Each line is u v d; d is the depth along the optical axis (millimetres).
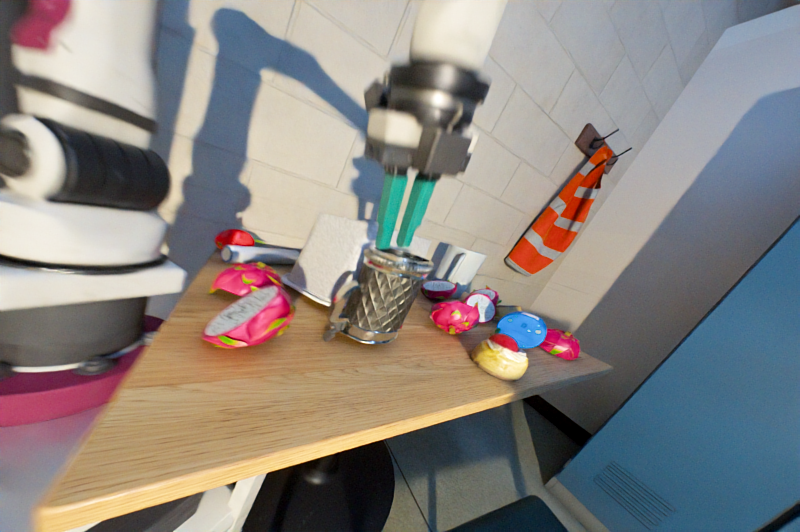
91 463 130
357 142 633
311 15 488
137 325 277
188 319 276
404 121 160
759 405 577
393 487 725
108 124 201
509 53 705
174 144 485
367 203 722
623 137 1132
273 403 199
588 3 744
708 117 1080
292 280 459
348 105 587
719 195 999
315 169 619
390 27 554
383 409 227
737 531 561
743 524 557
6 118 209
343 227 416
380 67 580
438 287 649
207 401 184
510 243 1119
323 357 278
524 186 987
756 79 995
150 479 130
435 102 153
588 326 1244
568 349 498
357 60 554
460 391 290
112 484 124
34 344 217
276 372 234
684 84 1154
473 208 919
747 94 1005
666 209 1117
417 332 425
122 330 260
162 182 232
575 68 833
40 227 186
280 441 170
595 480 766
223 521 435
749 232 918
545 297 1445
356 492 679
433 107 154
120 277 225
